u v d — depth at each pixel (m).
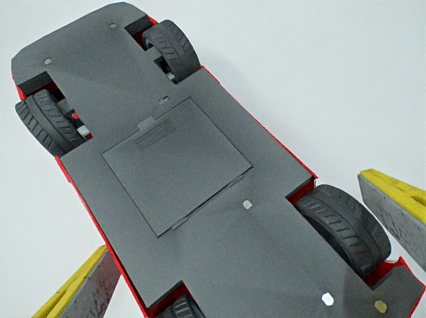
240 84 0.171
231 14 0.184
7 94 0.182
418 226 0.070
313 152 0.157
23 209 0.162
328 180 0.152
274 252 0.096
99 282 0.099
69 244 0.155
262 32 0.179
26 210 0.162
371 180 0.093
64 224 0.158
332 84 0.166
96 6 0.194
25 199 0.164
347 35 0.173
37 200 0.163
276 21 0.180
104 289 0.100
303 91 0.166
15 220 0.161
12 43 0.191
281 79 0.170
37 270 0.153
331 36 0.174
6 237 0.159
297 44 0.175
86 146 0.117
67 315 0.083
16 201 0.164
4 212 0.163
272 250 0.096
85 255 0.153
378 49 0.169
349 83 0.165
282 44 0.176
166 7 0.190
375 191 0.089
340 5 0.179
